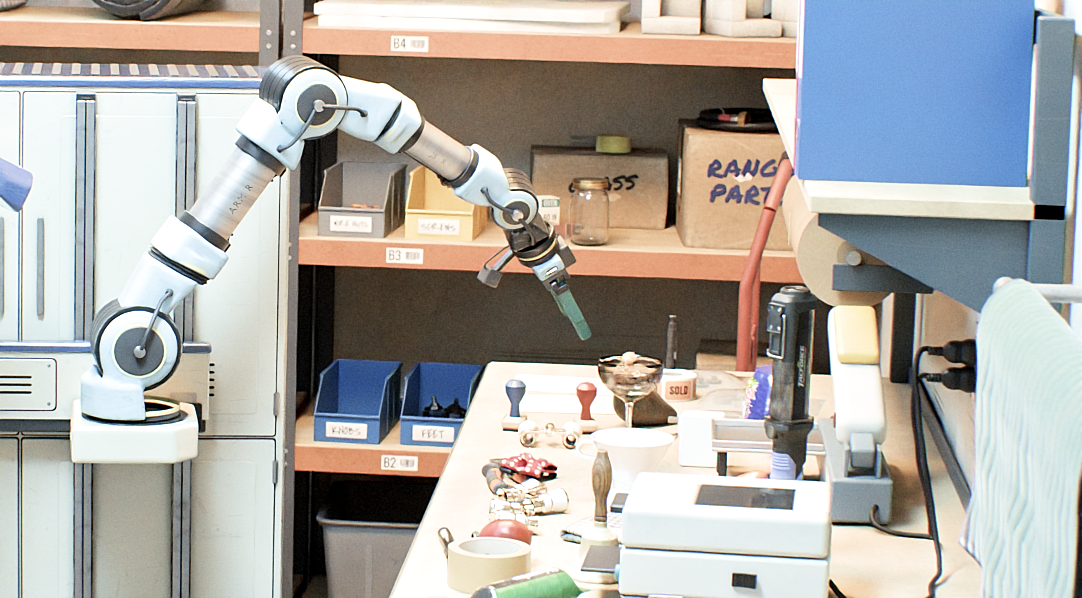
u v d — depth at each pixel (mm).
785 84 4457
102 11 5969
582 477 3814
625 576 3059
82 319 3751
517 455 3954
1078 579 1871
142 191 3763
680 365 6090
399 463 5583
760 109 5735
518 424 4119
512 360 6141
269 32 5503
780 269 5427
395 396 5812
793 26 5483
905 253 2862
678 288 6069
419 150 3688
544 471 3782
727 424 3853
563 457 3945
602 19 5472
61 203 3756
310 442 5632
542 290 6112
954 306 4040
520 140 6077
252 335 3802
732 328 6064
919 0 2957
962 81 2963
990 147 2968
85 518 3788
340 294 6176
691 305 6070
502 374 4604
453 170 3714
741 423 3850
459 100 6085
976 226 2848
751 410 3996
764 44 5376
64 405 3742
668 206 6050
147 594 3838
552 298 6111
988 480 2383
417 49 5472
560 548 3402
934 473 3865
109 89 3747
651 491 3134
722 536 3031
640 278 6078
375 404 5885
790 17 5487
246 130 3601
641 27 5758
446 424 5602
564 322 6114
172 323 3582
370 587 5722
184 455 3578
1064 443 1946
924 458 3290
